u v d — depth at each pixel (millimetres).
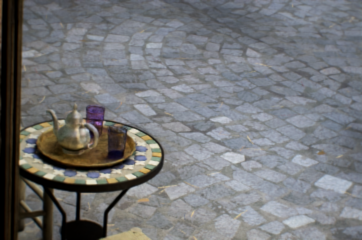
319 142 4711
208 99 5074
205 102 5043
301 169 4434
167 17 6222
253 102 5083
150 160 3121
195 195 4130
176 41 5830
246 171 4374
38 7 6189
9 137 2480
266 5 6615
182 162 4399
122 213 3951
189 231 3862
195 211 4007
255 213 4032
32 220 3841
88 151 3133
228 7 6505
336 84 5410
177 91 5146
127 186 2986
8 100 2350
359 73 5592
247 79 5372
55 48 5562
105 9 6267
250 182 4279
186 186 4197
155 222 3902
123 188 2980
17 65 2415
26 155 3084
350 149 4667
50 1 6324
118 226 3851
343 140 4750
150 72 5350
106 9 6261
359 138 4789
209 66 5511
